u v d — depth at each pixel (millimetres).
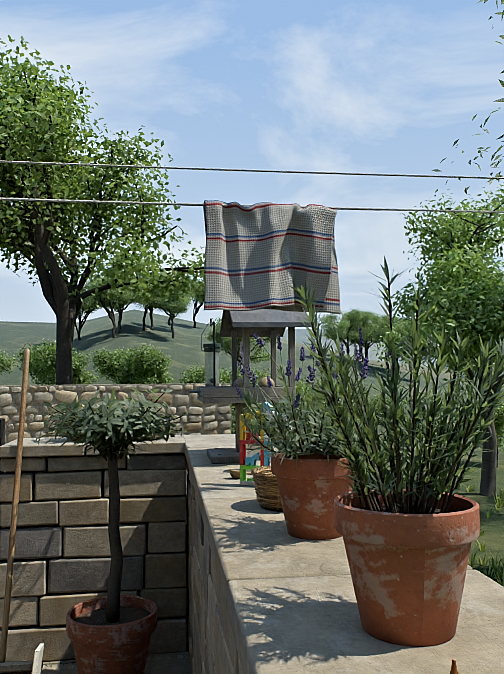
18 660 2755
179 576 2862
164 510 2869
